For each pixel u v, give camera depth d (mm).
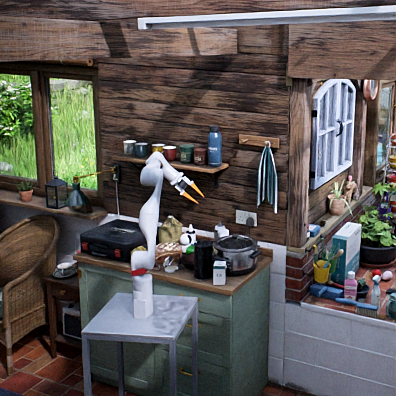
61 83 6924
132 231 3369
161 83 3444
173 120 3460
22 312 3561
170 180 3037
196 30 2773
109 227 3424
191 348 3097
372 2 1734
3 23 1767
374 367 3257
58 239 3743
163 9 2023
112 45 2232
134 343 3256
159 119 3498
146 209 2662
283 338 3449
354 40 2894
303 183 3211
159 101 3473
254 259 3121
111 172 3655
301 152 3169
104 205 3798
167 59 3395
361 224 4173
